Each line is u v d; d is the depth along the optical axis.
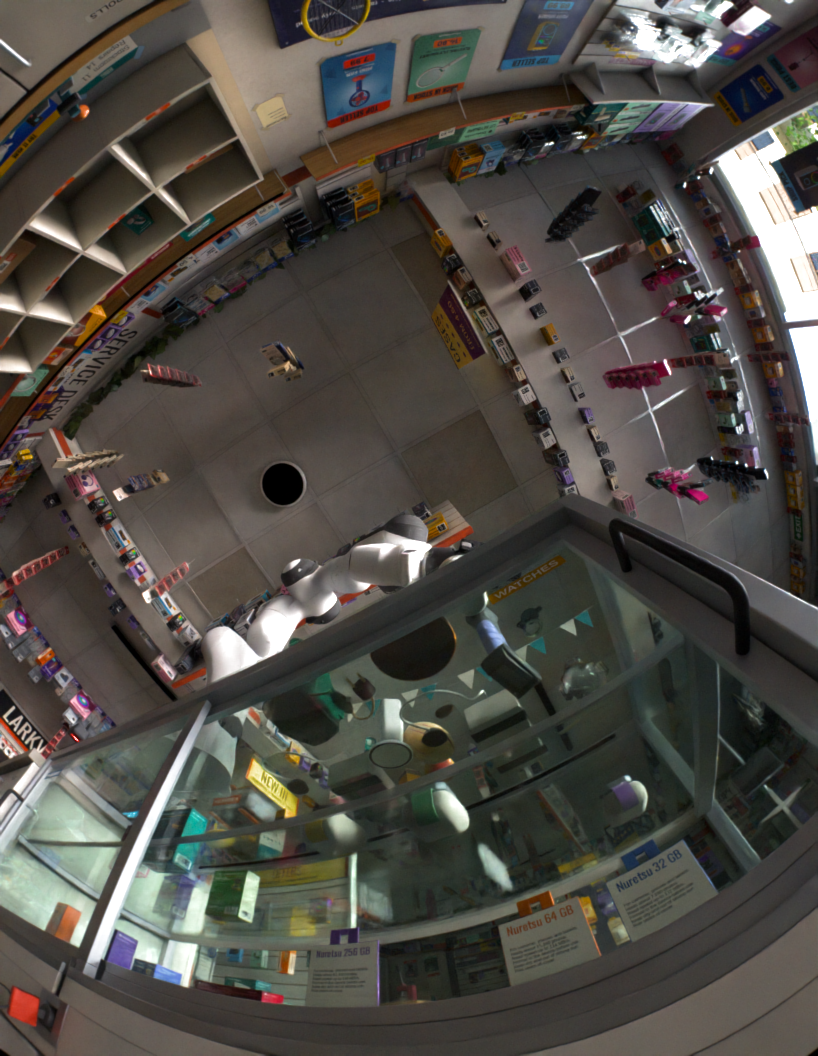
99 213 0.685
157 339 1.909
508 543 0.436
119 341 1.701
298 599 1.071
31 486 2.166
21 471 1.755
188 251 1.236
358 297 2.099
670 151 1.712
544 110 1.147
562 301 2.179
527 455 2.427
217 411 2.202
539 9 0.517
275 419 2.249
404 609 0.447
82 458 1.692
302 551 2.476
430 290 2.118
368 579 0.766
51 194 0.448
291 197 1.450
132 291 1.255
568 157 1.873
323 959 0.182
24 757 0.465
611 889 0.185
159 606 2.259
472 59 0.829
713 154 1.467
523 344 2.017
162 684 2.645
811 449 2.250
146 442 2.201
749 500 2.678
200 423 2.209
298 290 2.056
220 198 0.938
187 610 2.524
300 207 1.558
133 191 0.684
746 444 2.371
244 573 2.484
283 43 0.514
